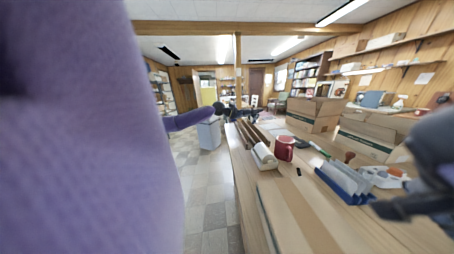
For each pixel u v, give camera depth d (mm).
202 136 2014
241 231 893
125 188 81
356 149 491
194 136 2751
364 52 1958
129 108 104
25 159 51
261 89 5405
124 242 64
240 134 666
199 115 419
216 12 1475
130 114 105
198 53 3123
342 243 160
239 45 1857
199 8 1384
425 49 1449
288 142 426
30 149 53
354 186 272
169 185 136
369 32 1947
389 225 238
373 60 1932
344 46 2156
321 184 342
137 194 87
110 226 63
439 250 200
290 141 433
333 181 318
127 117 103
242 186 351
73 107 72
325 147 533
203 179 1429
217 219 985
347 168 323
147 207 90
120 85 96
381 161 414
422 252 199
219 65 4753
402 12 1594
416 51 1504
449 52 1303
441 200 97
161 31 1645
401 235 221
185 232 908
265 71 5144
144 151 119
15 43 54
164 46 2383
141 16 1468
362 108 1728
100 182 70
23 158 50
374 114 529
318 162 436
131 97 105
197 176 1483
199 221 978
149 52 2819
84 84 77
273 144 587
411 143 88
